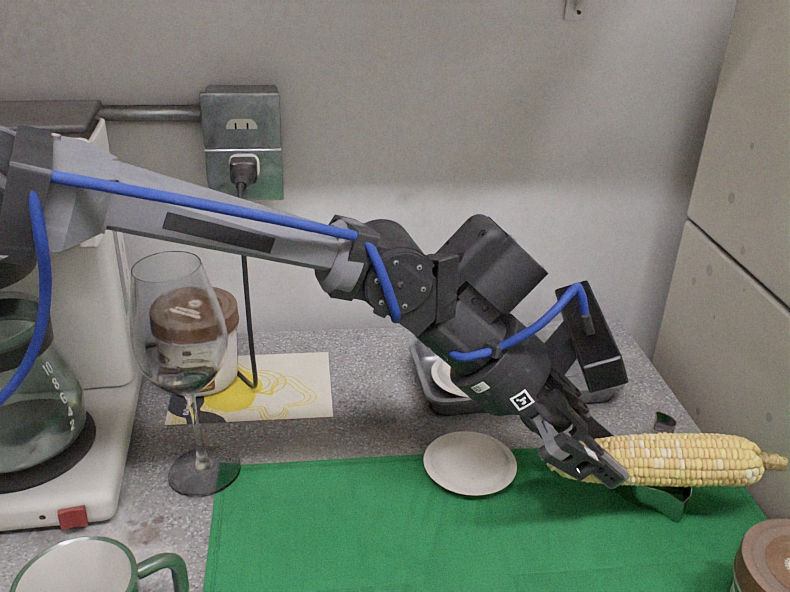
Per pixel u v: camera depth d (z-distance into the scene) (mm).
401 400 861
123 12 799
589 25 863
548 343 632
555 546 680
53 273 723
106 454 710
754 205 771
